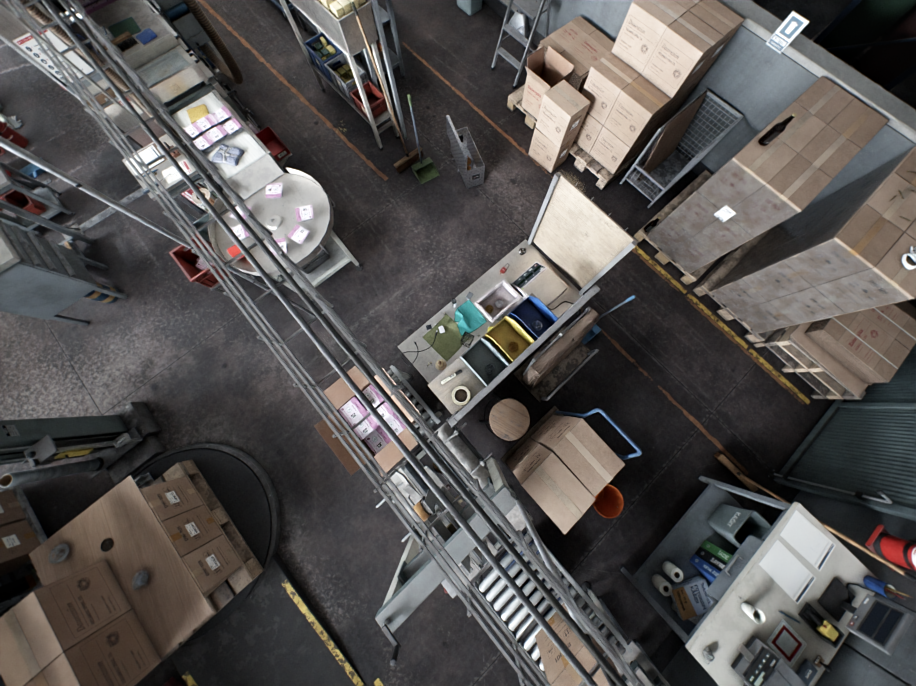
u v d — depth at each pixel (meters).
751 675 1.609
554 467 1.901
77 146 3.464
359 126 3.590
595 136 3.163
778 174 2.090
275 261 0.522
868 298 2.067
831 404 2.908
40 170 3.351
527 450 2.335
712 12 2.405
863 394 2.595
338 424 0.451
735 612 1.768
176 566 2.025
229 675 2.306
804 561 1.835
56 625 1.670
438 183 3.422
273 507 2.569
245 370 2.899
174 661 2.307
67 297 2.681
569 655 0.398
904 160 2.145
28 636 1.639
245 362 2.917
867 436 2.453
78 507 2.605
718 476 2.741
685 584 2.325
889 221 2.015
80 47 0.628
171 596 1.984
